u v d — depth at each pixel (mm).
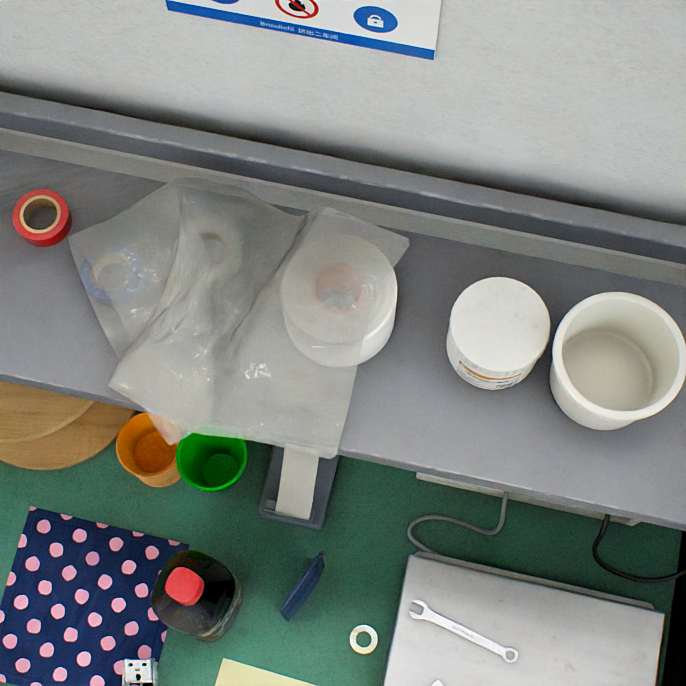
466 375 1003
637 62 815
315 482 1429
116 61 987
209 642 1397
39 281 1060
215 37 913
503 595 1306
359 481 1452
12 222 1078
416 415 1014
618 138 920
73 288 1057
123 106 1066
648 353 1009
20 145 1208
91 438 1464
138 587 1417
